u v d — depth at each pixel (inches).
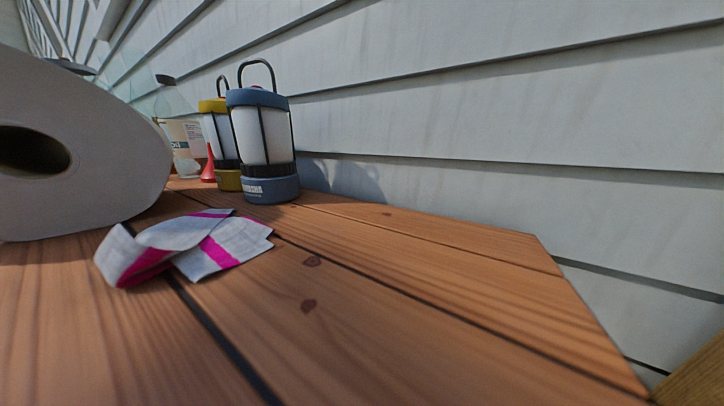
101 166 8.04
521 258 6.64
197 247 6.52
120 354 3.54
